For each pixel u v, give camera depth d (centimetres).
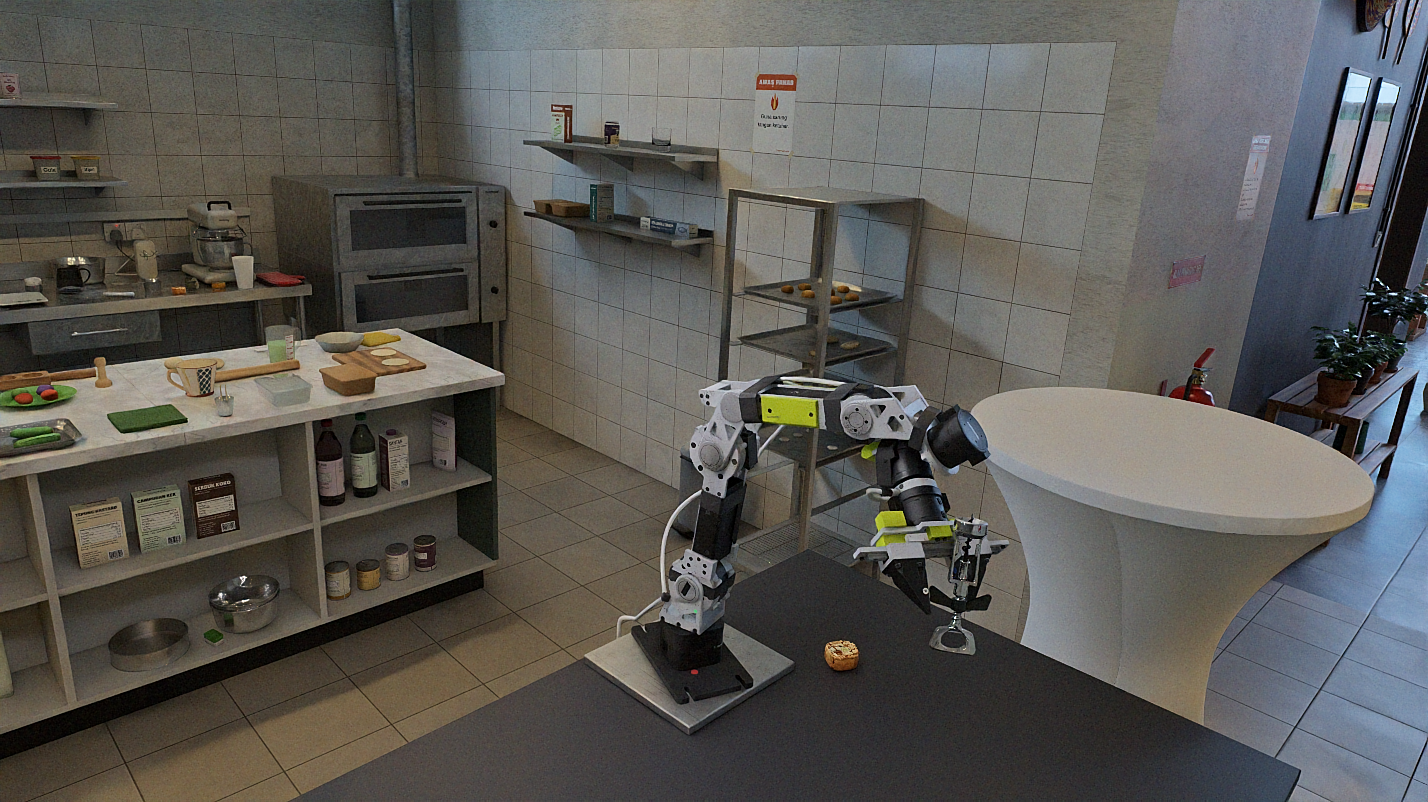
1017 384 299.2
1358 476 185.7
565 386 489.4
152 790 233.0
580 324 470.0
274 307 501.0
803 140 345.9
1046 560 198.5
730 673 140.4
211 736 253.4
